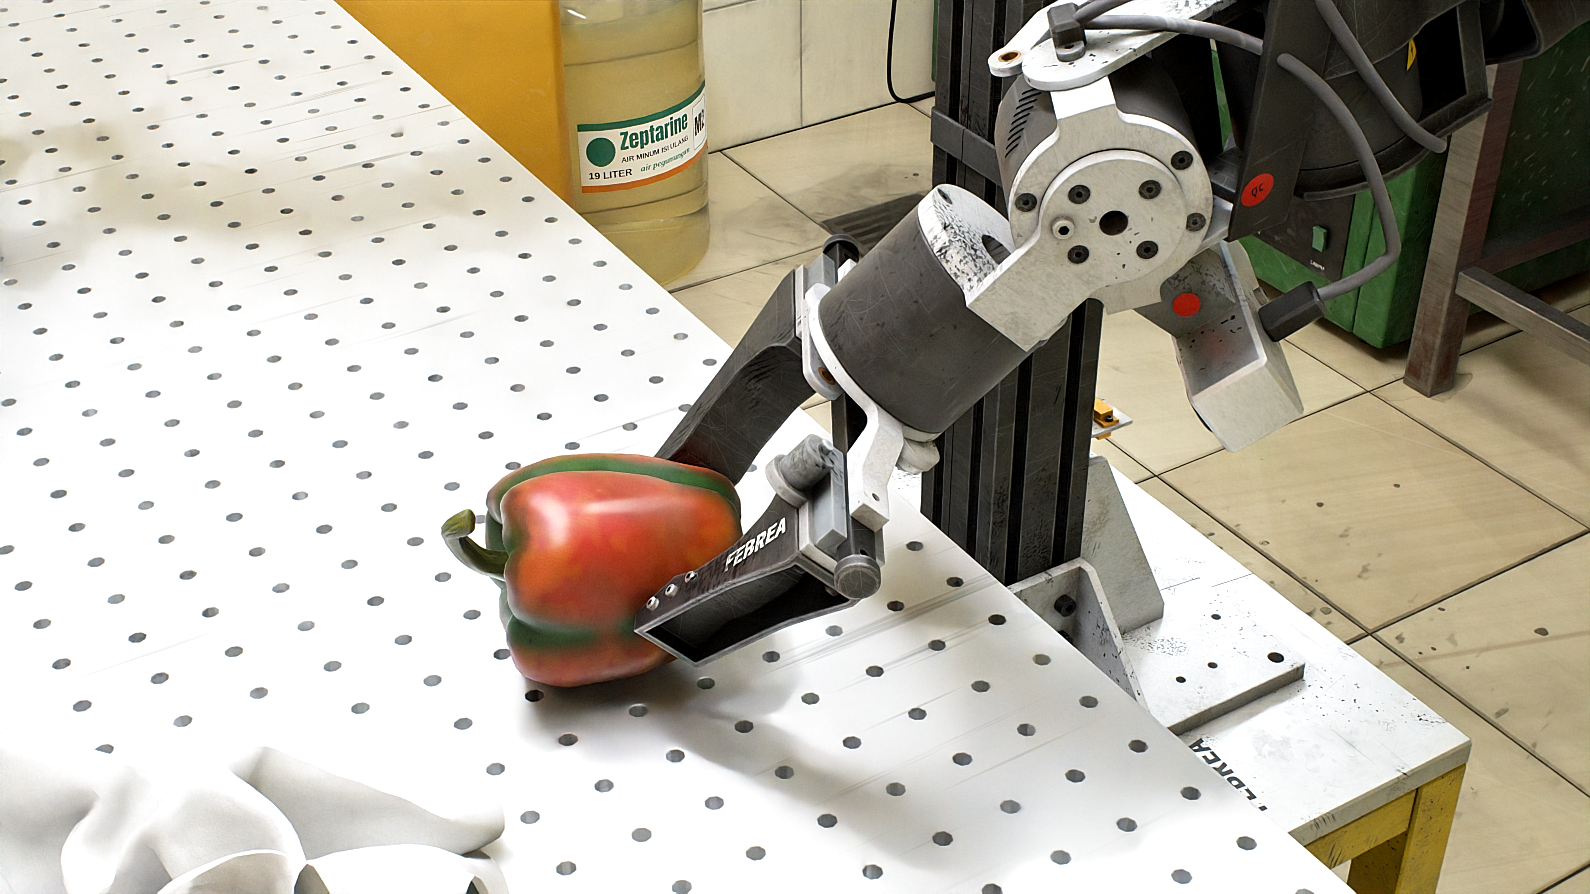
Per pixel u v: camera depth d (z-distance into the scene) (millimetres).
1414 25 568
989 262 582
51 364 831
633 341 844
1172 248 553
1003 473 968
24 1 1162
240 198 955
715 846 601
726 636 623
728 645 619
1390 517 1986
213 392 813
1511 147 2134
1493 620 1852
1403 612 1862
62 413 801
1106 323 2302
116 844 557
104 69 1082
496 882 577
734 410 680
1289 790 1000
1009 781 623
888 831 605
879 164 2646
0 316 864
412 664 671
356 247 914
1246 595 1129
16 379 822
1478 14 586
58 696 659
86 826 549
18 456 775
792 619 595
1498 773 1685
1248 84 584
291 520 740
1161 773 626
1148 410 2149
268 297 877
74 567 717
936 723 645
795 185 2597
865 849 599
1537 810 1649
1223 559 1157
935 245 574
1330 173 590
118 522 739
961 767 628
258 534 733
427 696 658
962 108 892
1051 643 678
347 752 629
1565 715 1744
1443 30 592
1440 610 1864
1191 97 609
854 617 690
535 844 602
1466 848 1614
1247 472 2052
